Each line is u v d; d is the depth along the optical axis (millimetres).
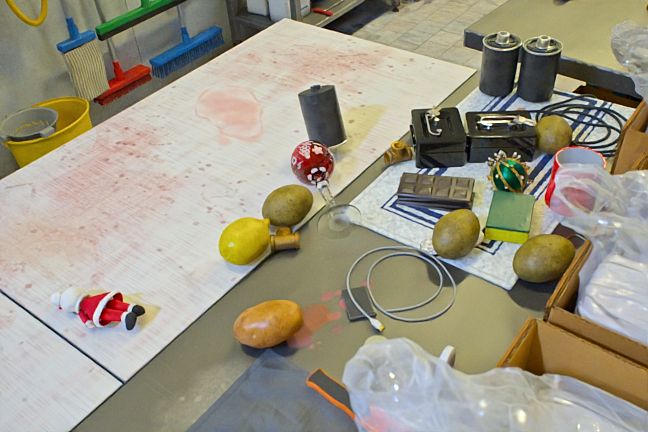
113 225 1186
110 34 2814
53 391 917
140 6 2915
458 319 969
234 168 1299
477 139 1218
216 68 1629
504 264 1044
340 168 1276
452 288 1017
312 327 974
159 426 864
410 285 1027
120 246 1141
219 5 3395
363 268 1063
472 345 932
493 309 980
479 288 1014
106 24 2786
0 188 1295
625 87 1500
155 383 916
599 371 733
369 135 1359
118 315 976
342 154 1312
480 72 1421
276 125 1411
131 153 1362
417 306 990
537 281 989
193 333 981
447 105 1429
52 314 1029
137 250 1130
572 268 813
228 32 3517
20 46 2620
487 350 924
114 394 907
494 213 1092
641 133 1020
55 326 1009
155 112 1484
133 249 1133
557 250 971
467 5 3863
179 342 969
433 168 1250
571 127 1326
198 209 1206
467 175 1227
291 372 914
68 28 2661
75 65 2730
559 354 758
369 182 1236
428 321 970
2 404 907
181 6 3119
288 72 1591
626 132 1034
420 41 3547
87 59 2766
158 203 1227
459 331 952
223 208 1204
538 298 991
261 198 1220
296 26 1789
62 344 981
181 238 1147
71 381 928
